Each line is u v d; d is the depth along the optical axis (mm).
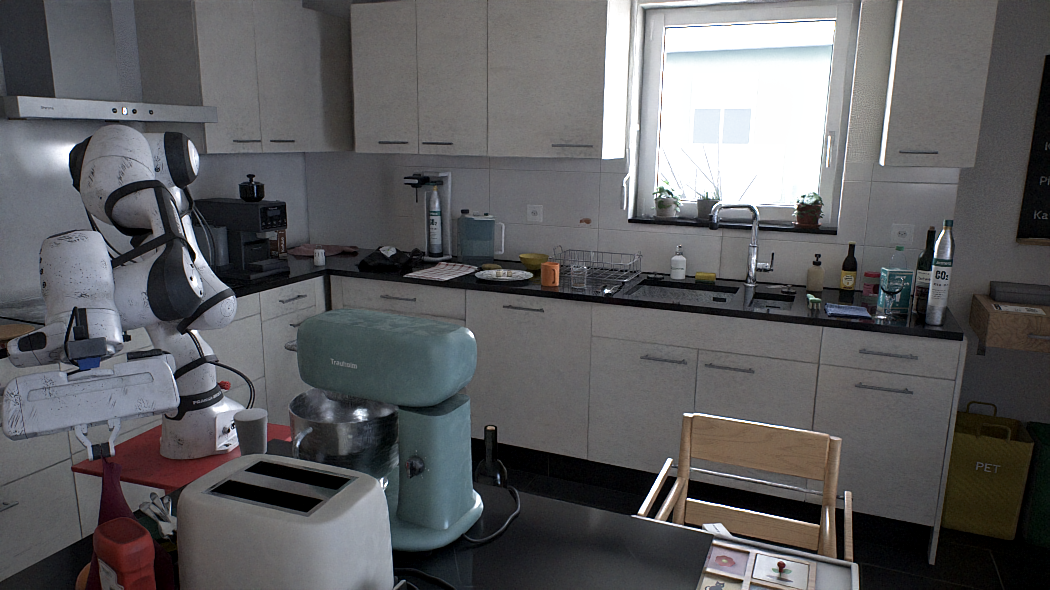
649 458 3062
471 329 3286
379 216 4078
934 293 2565
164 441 1578
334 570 869
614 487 3225
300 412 1271
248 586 895
